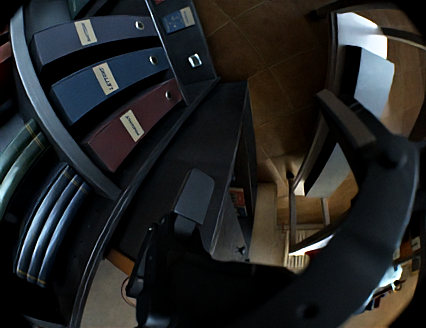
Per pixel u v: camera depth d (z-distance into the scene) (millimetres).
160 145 281
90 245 132
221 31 490
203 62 576
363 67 201
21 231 53
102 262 331
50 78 101
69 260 110
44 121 82
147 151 267
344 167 513
